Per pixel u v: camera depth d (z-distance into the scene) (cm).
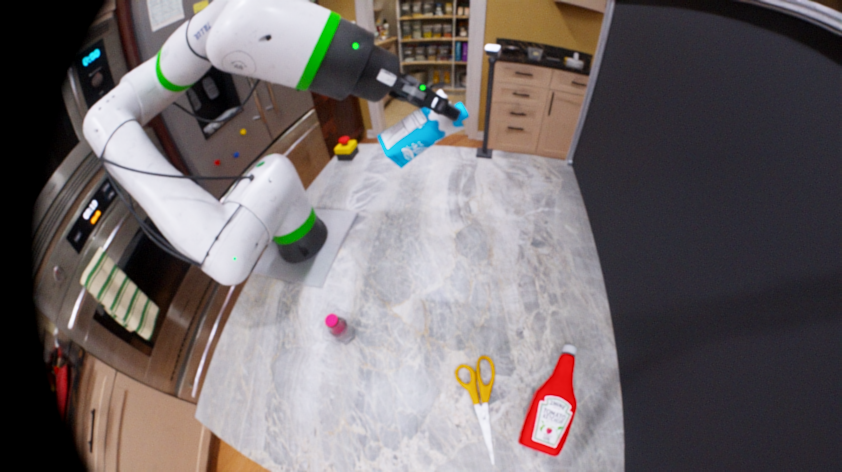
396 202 72.1
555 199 77.1
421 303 52.8
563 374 41.4
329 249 58.8
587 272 60.2
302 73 19.1
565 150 203.3
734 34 14.3
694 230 29.3
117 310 22.4
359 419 37.0
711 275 25.1
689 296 29.1
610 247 57.1
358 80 24.5
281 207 42.6
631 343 42.5
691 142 29.0
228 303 86.4
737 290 20.2
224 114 65.3
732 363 18.7
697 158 28.0
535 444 32.6
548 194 78.4
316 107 145.8
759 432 11.2
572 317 52.5
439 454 34.7
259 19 11.7
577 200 77.8
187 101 41.3
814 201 9.5
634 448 31.8
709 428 18.6
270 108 86.4
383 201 72.2
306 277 53.1
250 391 35.4
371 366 43.5
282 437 31.6
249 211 35.3
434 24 272.5
